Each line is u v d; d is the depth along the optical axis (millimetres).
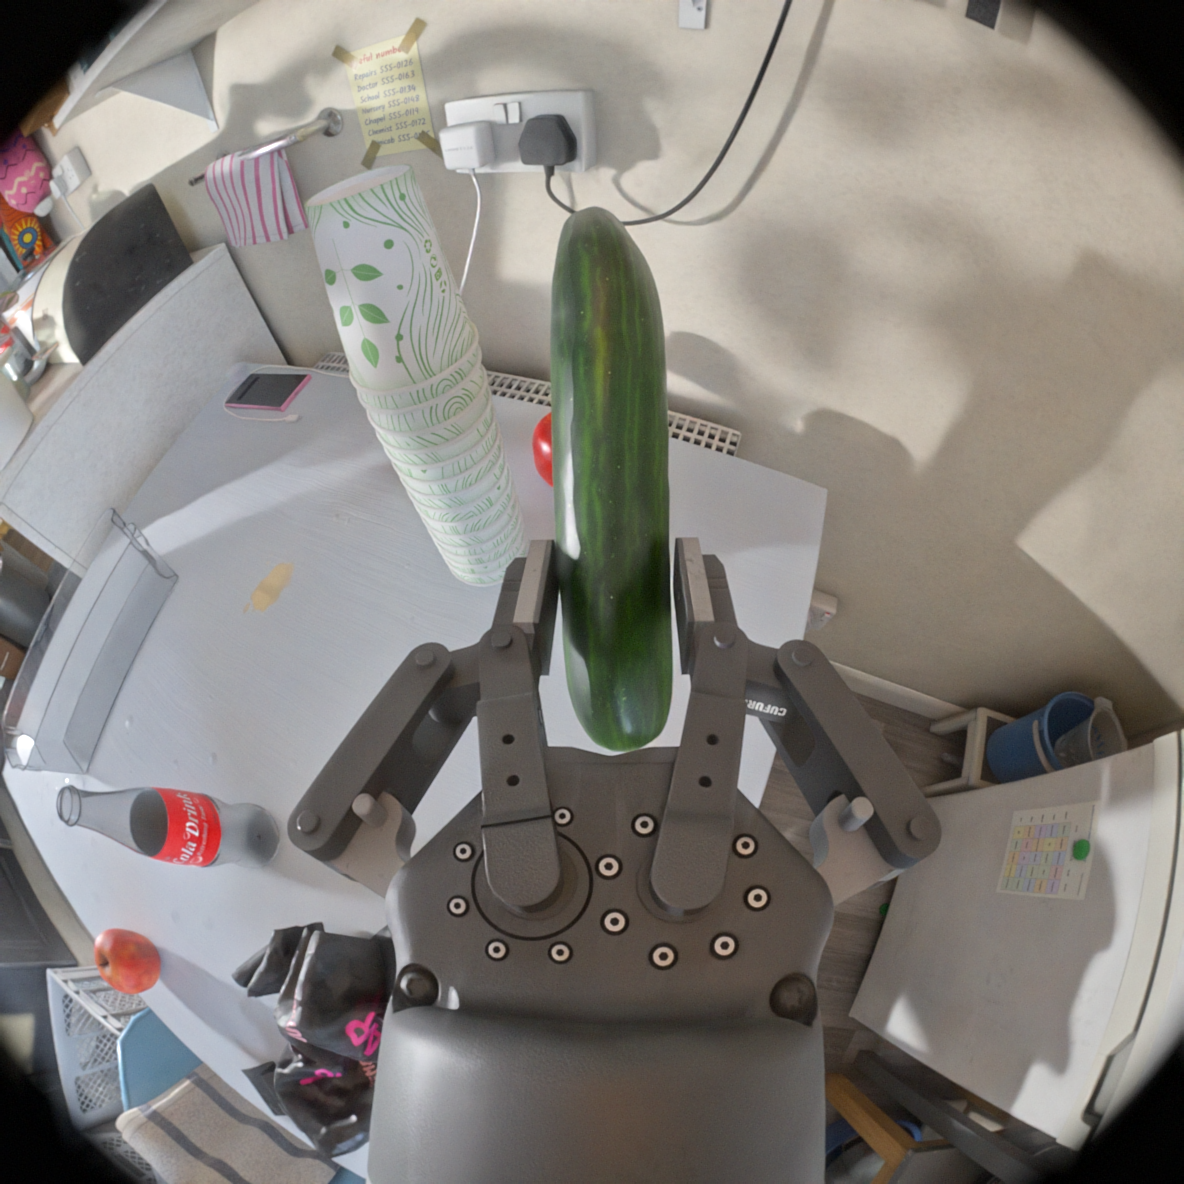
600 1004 58
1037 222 206
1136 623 468
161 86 202
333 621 424
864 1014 660
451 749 120
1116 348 238
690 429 583
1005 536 521
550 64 258
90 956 678
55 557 438
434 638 413
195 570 459
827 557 752
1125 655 533
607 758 94
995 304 297
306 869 322
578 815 84
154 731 372
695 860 69
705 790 80
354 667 403
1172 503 298
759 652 114
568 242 133
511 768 86
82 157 304
